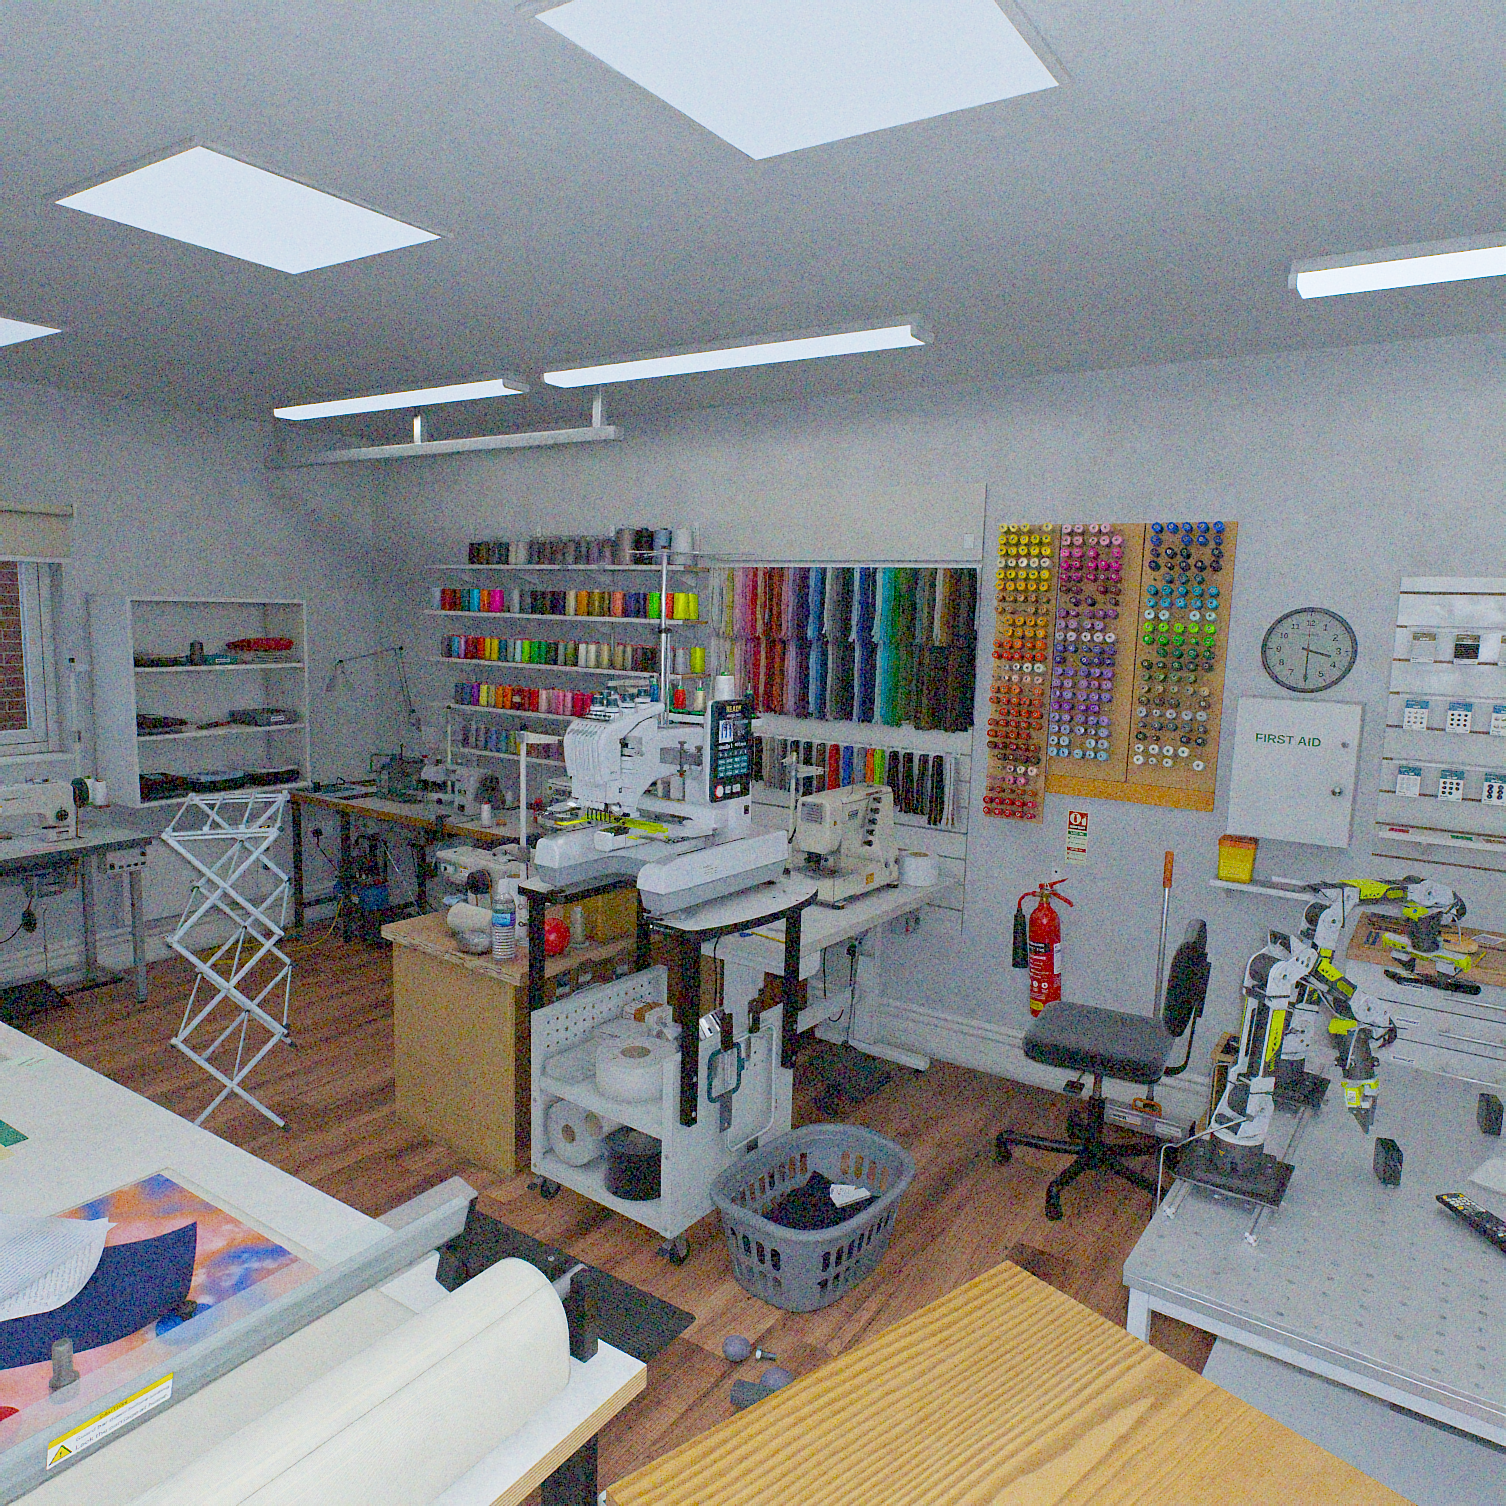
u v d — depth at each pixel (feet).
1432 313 9.893
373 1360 3.550
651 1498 4.160
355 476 19.768
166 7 5.287
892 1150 10.333
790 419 14.922
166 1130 5.998
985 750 13.787
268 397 15.807
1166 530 12.253
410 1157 11.602
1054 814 13.360
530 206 7.829
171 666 16.284
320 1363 4.209
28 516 15.346
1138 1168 11.795
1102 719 12.652
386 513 19.889
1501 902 10.813
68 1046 14.162
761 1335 8.927
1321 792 11.235
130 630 15.554
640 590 16.701
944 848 14.174
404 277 9.661
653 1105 9.948
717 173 7.135
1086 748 13.000
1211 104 5.986
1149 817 12.721
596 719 9.655
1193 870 12.499
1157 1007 12.407
